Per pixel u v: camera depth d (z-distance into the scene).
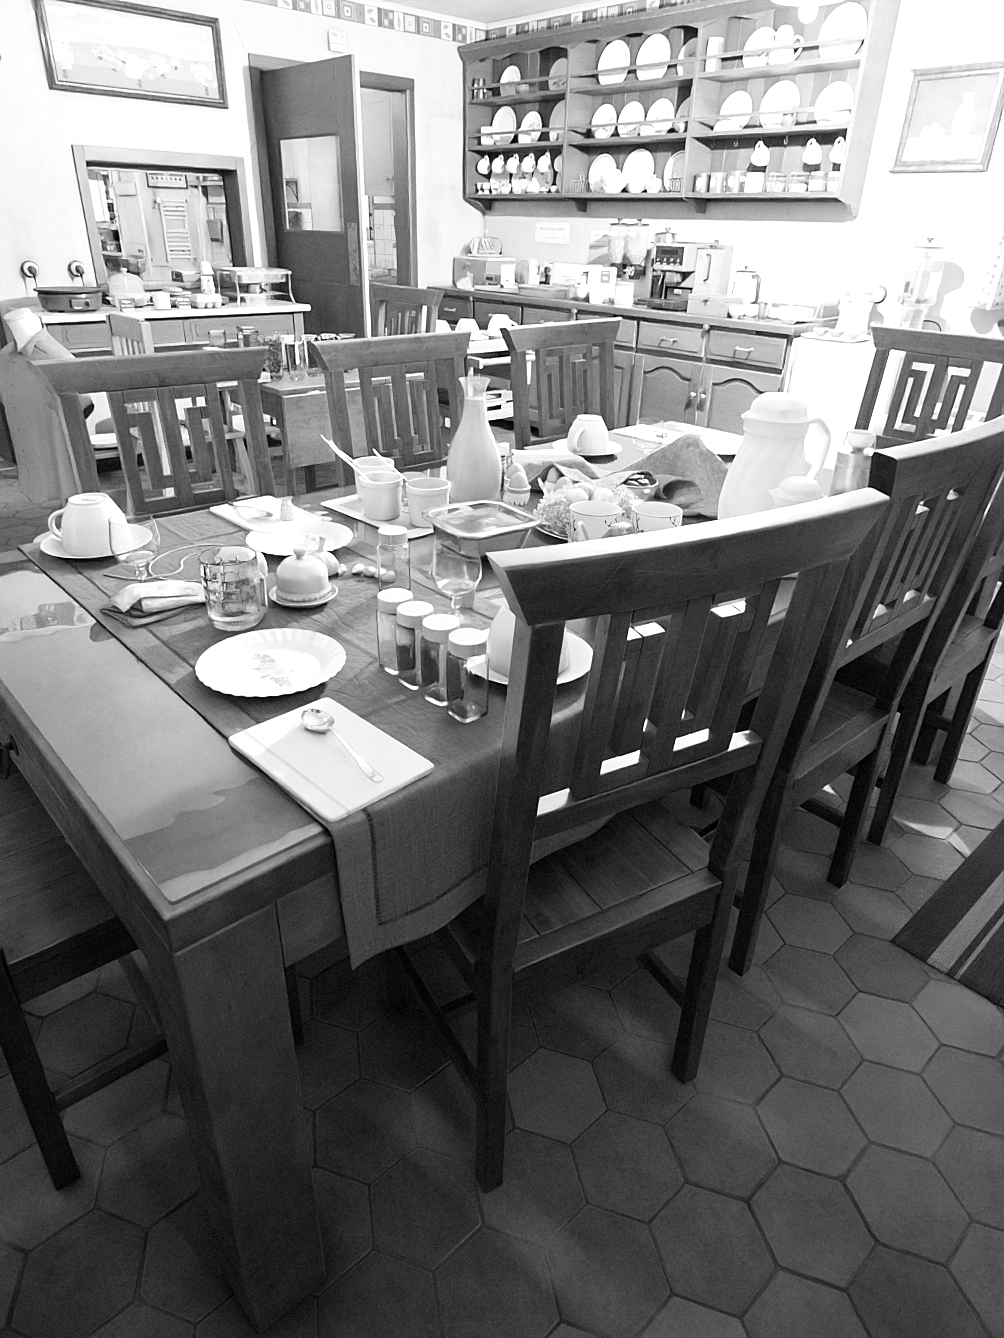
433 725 1.042
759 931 1.777
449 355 2.229
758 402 1.555
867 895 1.882
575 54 5.041
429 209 5.912
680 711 0.962
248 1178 0.973
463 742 1.009
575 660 1.180
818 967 1.694
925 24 3.856
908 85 3.952
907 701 1.860
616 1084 1.451
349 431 2.076
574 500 1.630
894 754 1.922
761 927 1.787
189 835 0.858
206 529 1.670
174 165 4.728
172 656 1.186
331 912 0.905
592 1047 1.515
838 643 1.284
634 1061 1.492
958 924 1.801
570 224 5.671
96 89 4.344
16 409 3.405
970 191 3.922
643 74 4.916
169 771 0.956
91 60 4.300
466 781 0.966
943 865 1.978
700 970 1.327
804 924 1.798
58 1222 1.231
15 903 1.155
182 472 1.849
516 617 0.789
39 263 4.472
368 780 0.923
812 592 0.962
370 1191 1.283
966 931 1.784
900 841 2.052
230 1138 0.926
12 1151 1.322
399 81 5.416
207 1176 1.020
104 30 4.291
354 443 3.387
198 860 0.825
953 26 3.781
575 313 5.205
